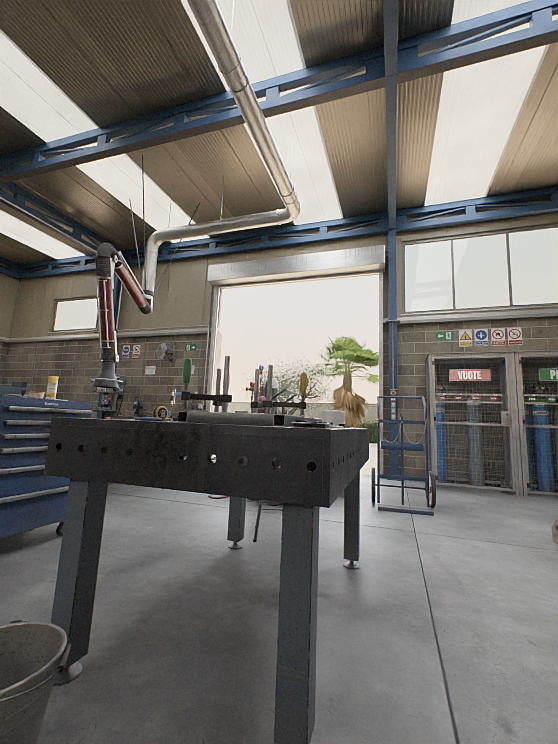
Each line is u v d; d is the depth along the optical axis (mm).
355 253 6363
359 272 6553
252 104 3323
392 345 6060
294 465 925
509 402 5001
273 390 4200
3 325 9304
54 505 2332
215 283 7381
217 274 7232
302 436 930
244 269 7047
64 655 892
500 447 5458
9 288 9457
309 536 937
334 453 961
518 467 4843
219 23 2678
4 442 2037
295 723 877
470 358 5640
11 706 761
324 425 940
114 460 1107
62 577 1164
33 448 2164
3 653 952
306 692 880
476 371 5192
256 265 6974
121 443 1109
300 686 887
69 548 1174
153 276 5779
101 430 1142
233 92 3188
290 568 940
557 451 5097
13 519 2084
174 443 1049
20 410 2091
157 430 1075
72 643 1131
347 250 6421
